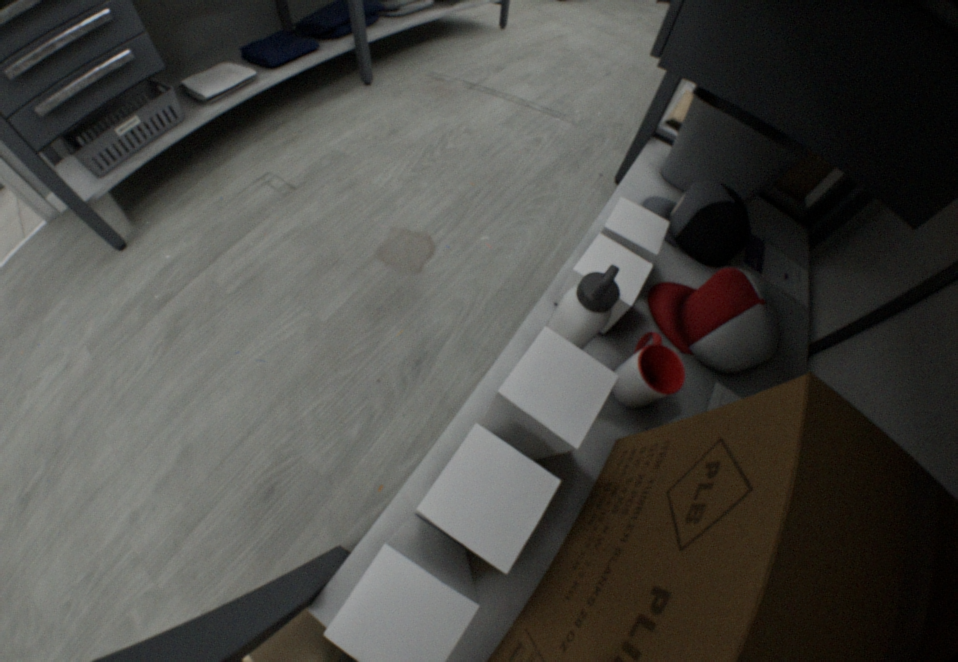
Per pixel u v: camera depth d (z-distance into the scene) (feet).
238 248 2.884
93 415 2.053
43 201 2.884
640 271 1.643
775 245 2.360
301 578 1.170
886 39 0.668
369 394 2.303
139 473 1.904
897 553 0.410
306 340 2.476
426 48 5.281
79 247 2.882
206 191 3.278
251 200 3.199
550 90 4.605
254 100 4.305
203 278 2.712
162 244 2.899
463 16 6.459
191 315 2.529
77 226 3.047
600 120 4.247
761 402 0.739
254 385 2.284
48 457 1.837
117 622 1.404
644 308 1.966
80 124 2.510
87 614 1.376
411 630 0.621
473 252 2.945
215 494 1.909
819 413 0.568
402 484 2.036
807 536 0.451
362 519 1.922
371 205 3.185
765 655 0.360
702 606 0.513
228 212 3.113
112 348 2.338
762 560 0.460
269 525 1.857
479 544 0.717
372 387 2.328
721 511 0.649
